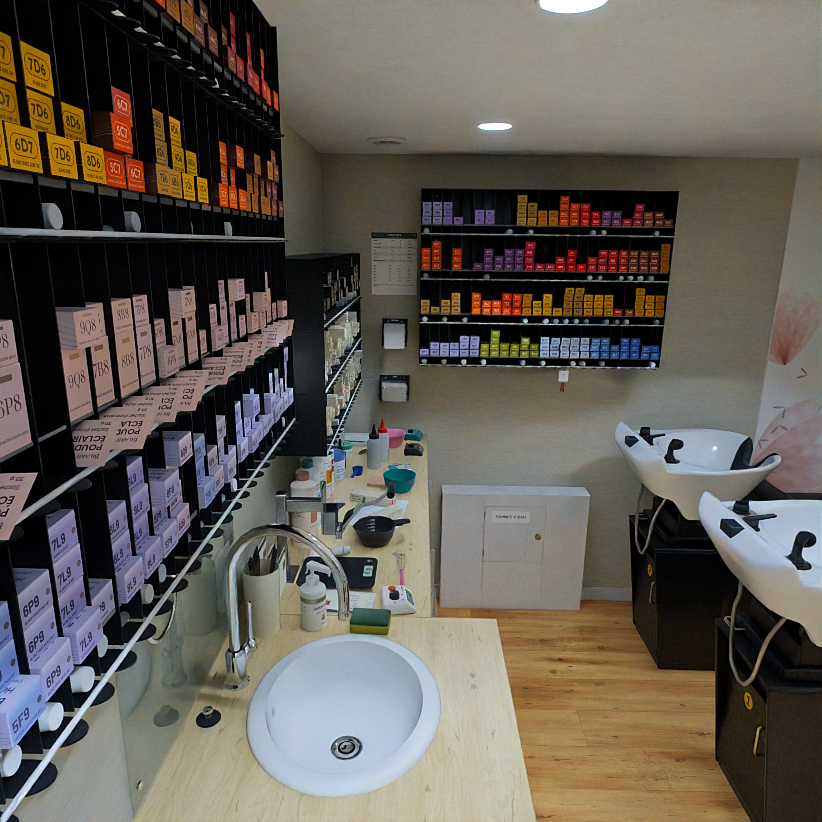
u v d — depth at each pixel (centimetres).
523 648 294.7
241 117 98.9
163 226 73.1
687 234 287.5
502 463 317.4
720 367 303.0
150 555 65.3
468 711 128.3
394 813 105.2
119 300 59.5
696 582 269.0
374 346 303.2
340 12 108.6
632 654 291.3
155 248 69.3
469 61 136.9
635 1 102.2
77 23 51.7
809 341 299.0
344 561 184.3
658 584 269.6
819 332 297.8
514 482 319.9
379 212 287.3
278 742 130.4
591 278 276.4
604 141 240.3
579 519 312.6
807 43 122.2
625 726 247.6
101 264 56.7
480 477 319.5
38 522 48.0
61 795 82.5
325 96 171.4
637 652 292.7
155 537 67.3
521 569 320.2
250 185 104.2
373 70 145.0
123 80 60.9
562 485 319.9
